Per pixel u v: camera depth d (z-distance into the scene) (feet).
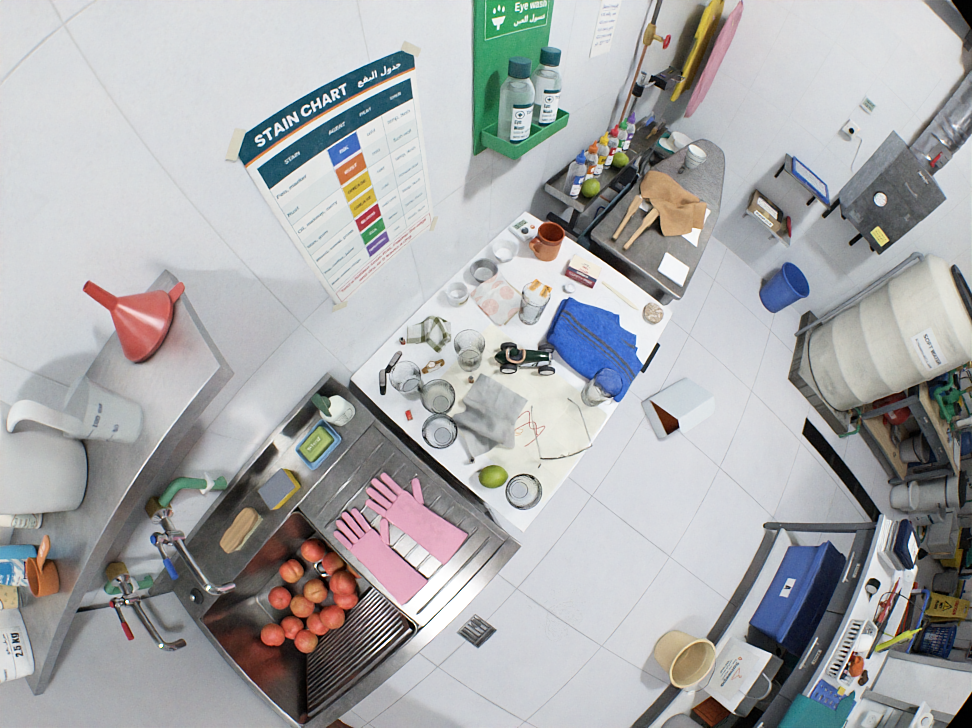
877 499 4.501
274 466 2.618
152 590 1.824
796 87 3.063
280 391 2.230
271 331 1.807
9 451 0.373
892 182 2.220
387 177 1.750
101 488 0.696
